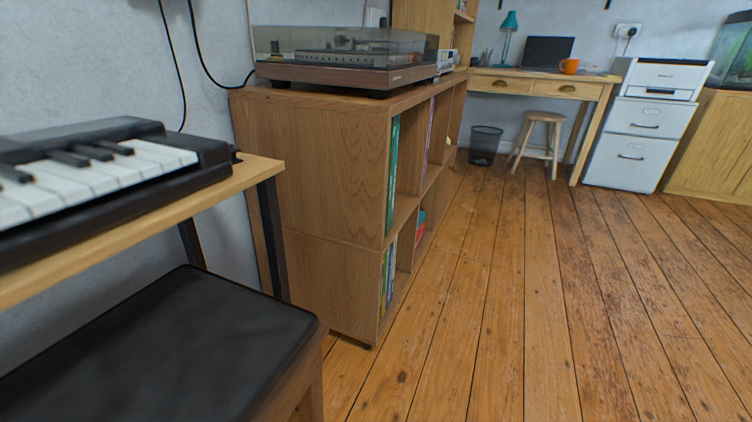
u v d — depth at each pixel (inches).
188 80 26.46
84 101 20.35
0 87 16.91
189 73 26.41
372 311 34.06
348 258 32.09
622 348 41.00
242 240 36.73
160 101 24.74
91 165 13.30
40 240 10.62
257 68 28.89
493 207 75.83
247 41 31.15
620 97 77.56
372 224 28.92
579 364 38.70
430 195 55.16
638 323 44.90
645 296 49.94
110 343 17.25
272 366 16.49
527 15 94.85
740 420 33.40
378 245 29.70
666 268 56.62
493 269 54.67
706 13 79.97
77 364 16.11
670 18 82.93
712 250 62.36
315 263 34.53
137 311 19.10
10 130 17.60
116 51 21.35
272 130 29.02
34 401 14.46
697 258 59.73
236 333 17.71
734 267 57.60
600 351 40.49
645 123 77.71
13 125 17.67
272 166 19.75
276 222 22.10
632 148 80.94
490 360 38.78
